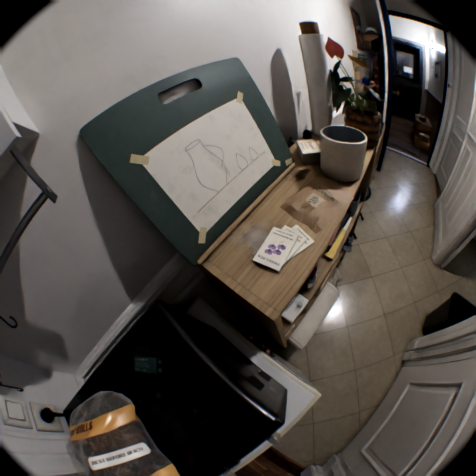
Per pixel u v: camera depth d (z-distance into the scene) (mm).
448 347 390
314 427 750
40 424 108
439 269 967
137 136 269
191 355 232
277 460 652
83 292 340
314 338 1128
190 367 221
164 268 505
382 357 864
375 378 801
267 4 222
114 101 221
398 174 1686
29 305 228
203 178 370
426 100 1680
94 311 380
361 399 755
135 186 295
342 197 402
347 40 582
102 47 132
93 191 281
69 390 293
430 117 1561
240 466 263
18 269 195
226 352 331
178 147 321
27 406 118
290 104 561
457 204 740
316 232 375
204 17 194
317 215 384
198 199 376
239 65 328
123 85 213
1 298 162
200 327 372
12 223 165
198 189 370
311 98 499
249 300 337
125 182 282
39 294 247
